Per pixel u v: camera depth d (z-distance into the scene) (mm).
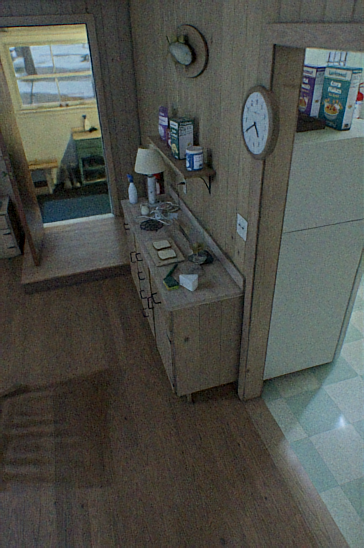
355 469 2176
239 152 1899
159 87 3124
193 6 2108
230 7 1700
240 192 1978
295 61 1464
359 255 2287
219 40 1874
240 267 2176
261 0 1455
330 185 1947
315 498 2048
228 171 2077
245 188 1911
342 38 1074
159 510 2025
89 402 2611
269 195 1758
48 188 5790
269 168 1682
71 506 2056
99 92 3933
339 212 2061
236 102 1824
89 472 2207
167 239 2662
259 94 1540
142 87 3738
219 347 2372
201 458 2256
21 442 2378
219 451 2289
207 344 2325
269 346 2496
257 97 1560
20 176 3573
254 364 2398
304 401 2565
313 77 2003
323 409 2509
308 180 1890
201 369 2433
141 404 2584
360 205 2078
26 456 2300
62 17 3507
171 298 2128
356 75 1800
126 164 4433
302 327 2492
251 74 1635
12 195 4238
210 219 2521
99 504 2060
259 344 2308
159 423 2459
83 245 4142
